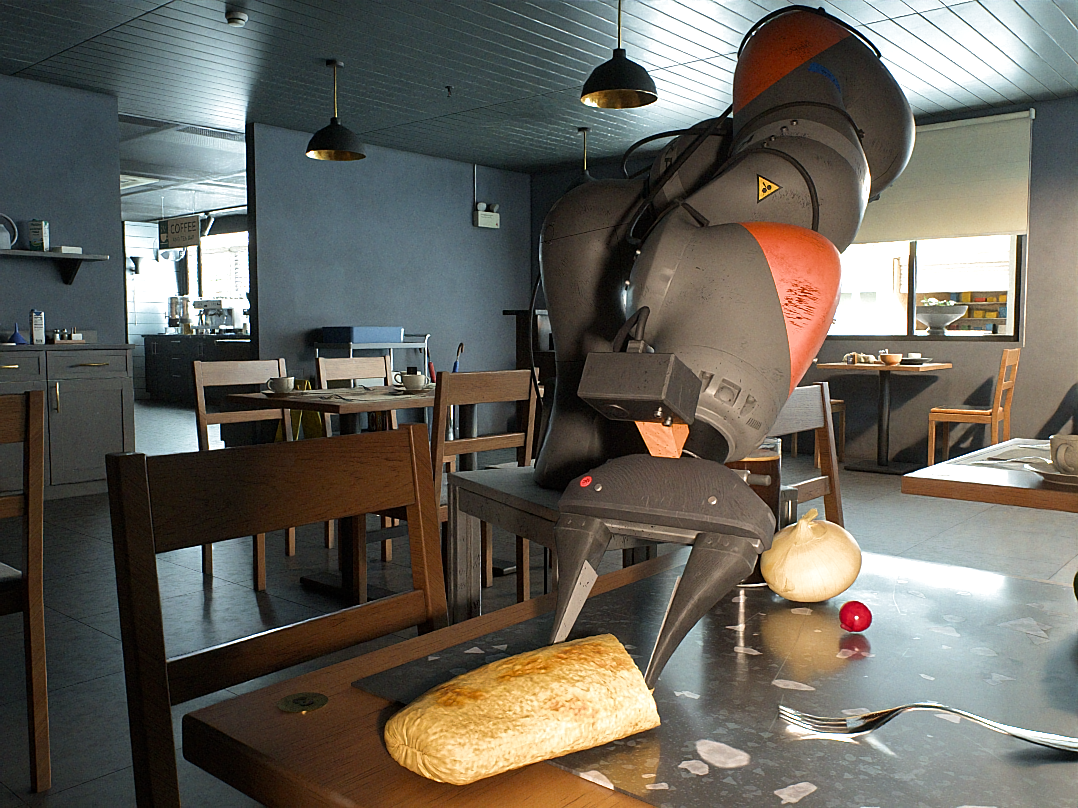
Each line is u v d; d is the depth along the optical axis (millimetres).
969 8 4405
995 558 4014
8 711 2409
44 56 5176
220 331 11991
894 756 517
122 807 1924
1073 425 6170
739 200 803
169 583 3624
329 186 7339
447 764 475
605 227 1279
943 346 6682
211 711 586
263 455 1053
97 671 2690
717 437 658
